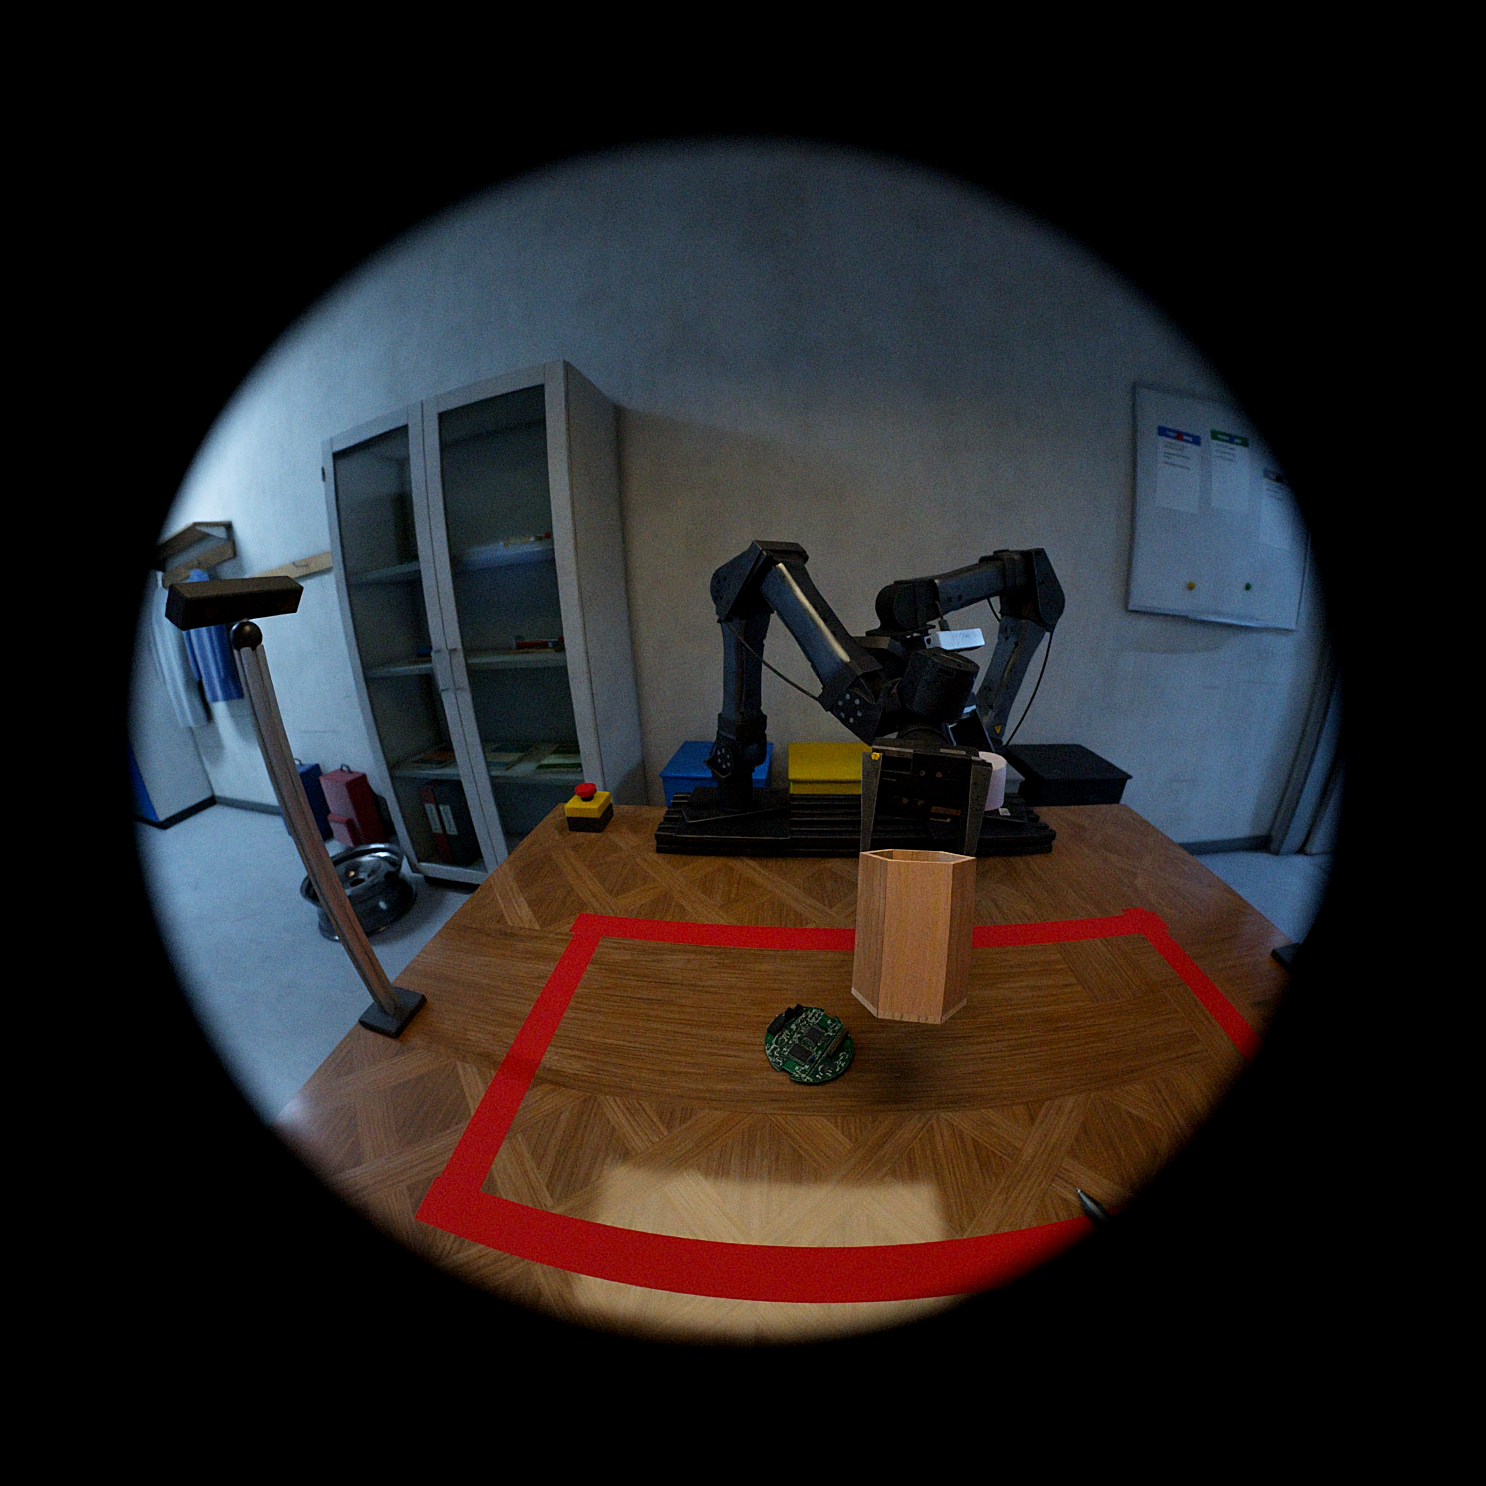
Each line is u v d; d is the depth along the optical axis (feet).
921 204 3.237
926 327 3.786
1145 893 1.787
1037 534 4.367
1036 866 2.120
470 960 1.661
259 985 3.562
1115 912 1.710
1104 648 4.648
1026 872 2.084
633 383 4.362
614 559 4.734
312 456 4.956
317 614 5.819
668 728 5.698
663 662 5.419
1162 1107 0.877
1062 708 4.962
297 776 1.053
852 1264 0.704
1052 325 3.527
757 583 1.910
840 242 3.549
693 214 3.573
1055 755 4.623
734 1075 1.230
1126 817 2.467
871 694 1.624
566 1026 1.394
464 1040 1.297
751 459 4.529
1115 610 4.483
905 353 3.924
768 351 4.100
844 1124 1.057
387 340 4.313
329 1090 1.012
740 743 2.273
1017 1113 0.999
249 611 0.882
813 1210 0.839
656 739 5.770
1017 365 3.771
